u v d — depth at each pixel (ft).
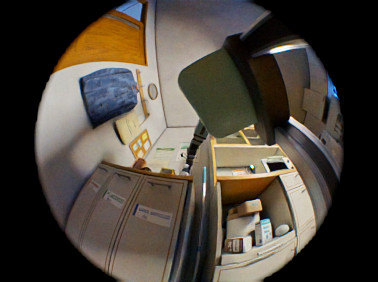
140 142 3.696
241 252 0.436
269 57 0.439
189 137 5.281
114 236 0.515
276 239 0.389
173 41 3.257
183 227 0.832
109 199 0.991
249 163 2.940
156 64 4.145
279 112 0.757
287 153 0.702
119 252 0.331
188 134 5.583
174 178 1.423
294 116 4.278
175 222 0.843
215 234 0.837
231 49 0.565
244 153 2.721
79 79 0.711
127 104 2.617
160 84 5.003
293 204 0.631
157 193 1.190
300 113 3.893
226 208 1.987
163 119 6.067
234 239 0.691
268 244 0.367
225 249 0.684
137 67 2.754
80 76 0.698
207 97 1.054
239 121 1.160
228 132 1.282
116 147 2.426
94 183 1.188
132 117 2.912
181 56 3.874
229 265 0.313
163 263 0.371
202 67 0.848
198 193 2.540
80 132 1.149
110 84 1.654
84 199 0.801
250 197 1.765
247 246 0.476
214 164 2.145
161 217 0.892
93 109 1.403
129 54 2.061
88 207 0.712
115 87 1.841
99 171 1.489
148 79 3.768
